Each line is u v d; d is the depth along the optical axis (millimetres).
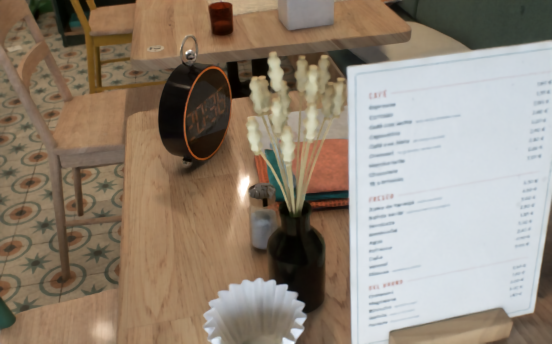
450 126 499
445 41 1820
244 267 705
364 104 472
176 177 880
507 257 577
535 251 582
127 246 746
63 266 1750
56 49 3494
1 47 1392
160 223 785
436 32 1894
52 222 2029
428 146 503
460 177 524
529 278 596
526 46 484
